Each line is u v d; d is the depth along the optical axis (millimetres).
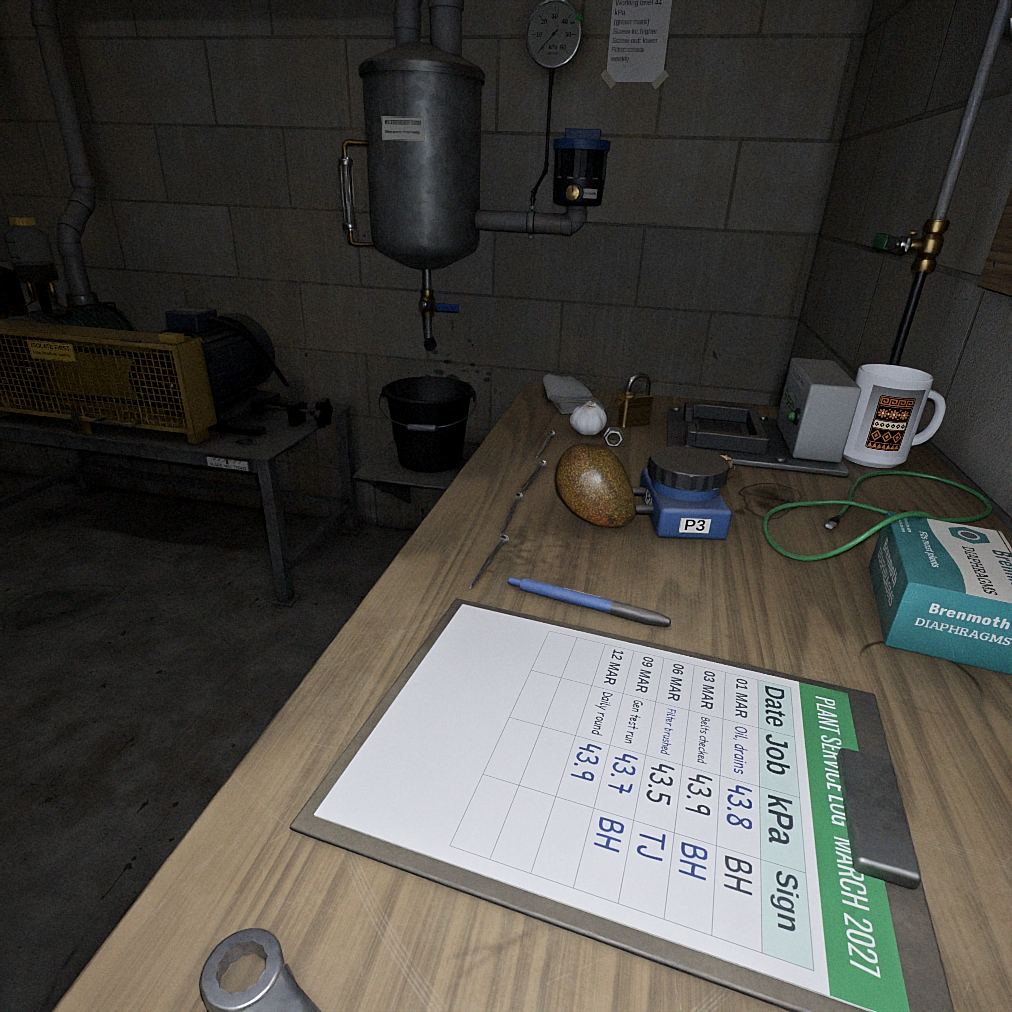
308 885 317
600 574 583
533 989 279
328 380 2295
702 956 290
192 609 1997
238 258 2170
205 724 1581
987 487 765
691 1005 276
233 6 1843
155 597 2047
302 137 1956
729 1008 275
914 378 837
